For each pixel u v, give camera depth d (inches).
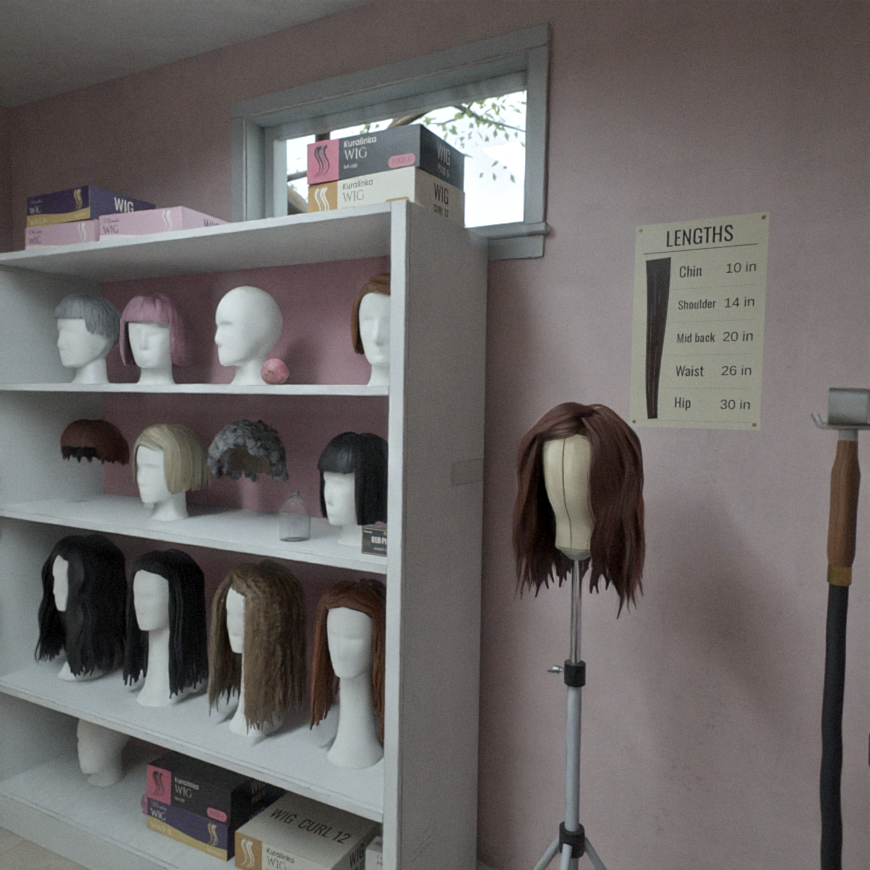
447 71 80.32
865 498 62.45
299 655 82.79
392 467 64.06
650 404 70.79
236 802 81.89
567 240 74.33
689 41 68.05
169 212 82.20
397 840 65.32
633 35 70.49
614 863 74.37
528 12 75.55
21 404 97.68
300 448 90.31
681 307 69.07
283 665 80.82
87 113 109.78
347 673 72.83
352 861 77.71
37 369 99.40
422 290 65.38
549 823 77.65
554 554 64.83
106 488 108.55
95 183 109.60
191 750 77.70
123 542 107.12
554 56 74.36
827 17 62.70
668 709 71.12
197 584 90.34
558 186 74.60
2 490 95.96
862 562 62.74
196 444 86.84
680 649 70.34
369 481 70.38
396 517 64.04
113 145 107.32
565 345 74.82
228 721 84.01
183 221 81.65
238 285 94.33
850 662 63.48
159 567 86.98
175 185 101.49
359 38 85.77
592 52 72.46
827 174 63.00
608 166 72.05
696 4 67.67
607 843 74.64
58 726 104.42
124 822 88.58
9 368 96.13
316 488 89.31
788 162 64.40
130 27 91.93
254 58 93.67
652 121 69.87
